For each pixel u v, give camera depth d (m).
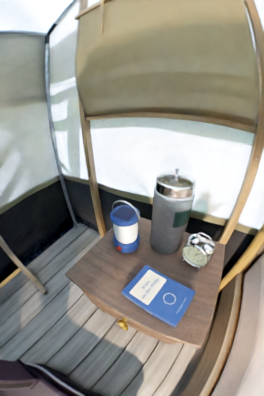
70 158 0.989
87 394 0.187
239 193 0.479
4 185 0.721
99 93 0.536
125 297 0.349
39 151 0.902
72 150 0.940
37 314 0.622
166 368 0.372
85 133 0.724
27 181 0.887
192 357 0.405
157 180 0.379
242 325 0.283
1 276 0.756
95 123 0.723
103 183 0.927
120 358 0.445
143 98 0.467
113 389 0.262
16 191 0.817
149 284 0.365
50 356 0.386
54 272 0.935
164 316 0.278
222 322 0.397
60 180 1.123
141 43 0.320
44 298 0.734
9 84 0.500
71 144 0.916
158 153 0.639
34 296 0.729
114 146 0.736
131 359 0.440
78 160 0.958
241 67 0.227
